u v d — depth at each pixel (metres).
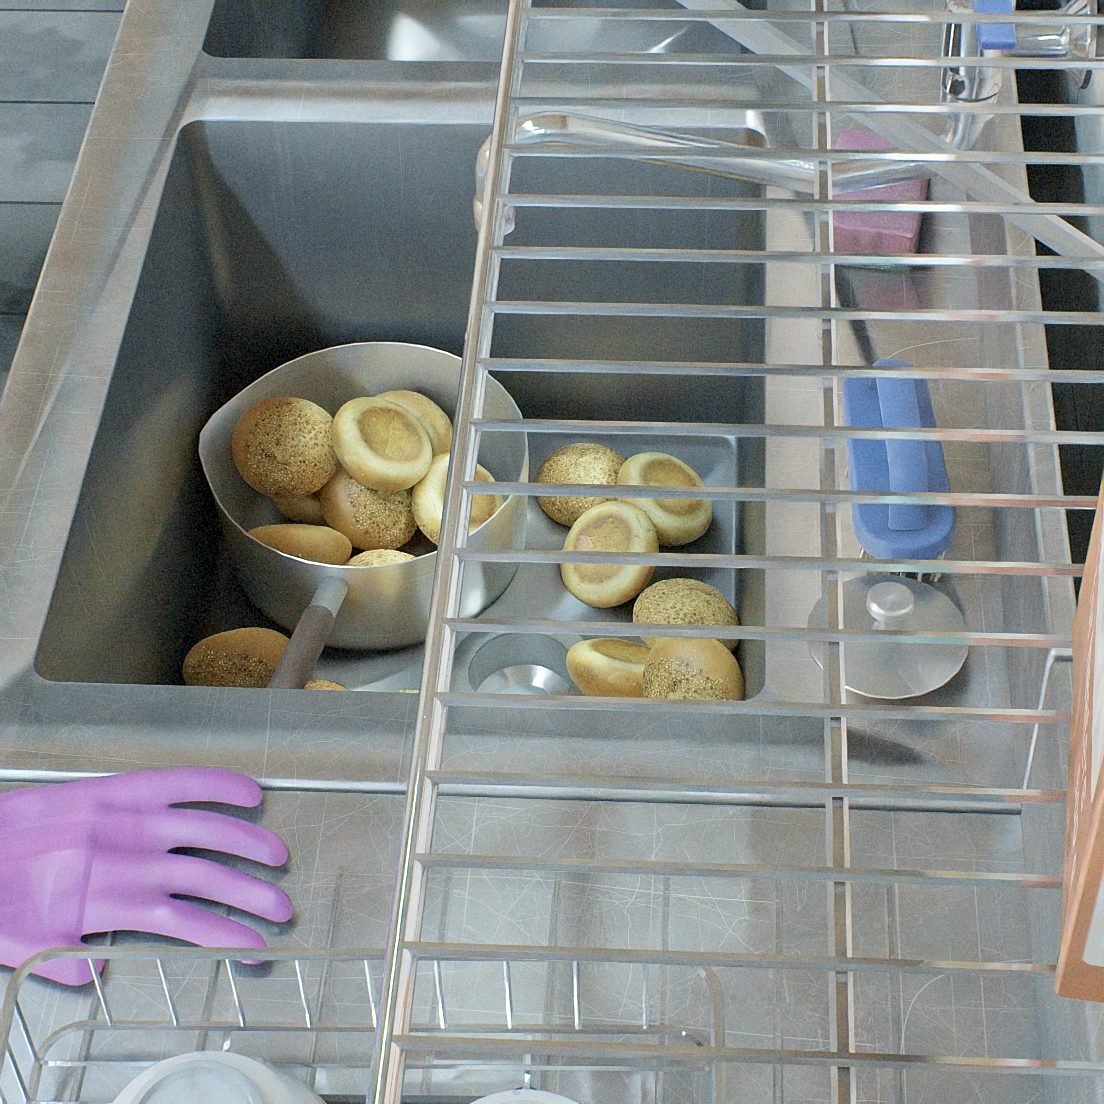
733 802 1.205
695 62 0.691
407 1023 0.477
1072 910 0.452
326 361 1.712
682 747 1.226
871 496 0.569
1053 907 1.071
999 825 1.187
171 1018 1.125
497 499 1.698
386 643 1.624
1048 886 0.493
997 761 1.214
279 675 1.464
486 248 0.635
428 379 1.725
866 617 1.258
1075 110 0.669
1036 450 1.196
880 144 1.508
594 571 1.645
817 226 0.644
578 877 1.173
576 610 1.661
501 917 1.158
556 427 0.589
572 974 1.135
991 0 1.128
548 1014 1.118
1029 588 1.178
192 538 1.638
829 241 0.638
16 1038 1.120
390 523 1.674
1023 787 1.184
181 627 1.608
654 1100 1.088
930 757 1.217
